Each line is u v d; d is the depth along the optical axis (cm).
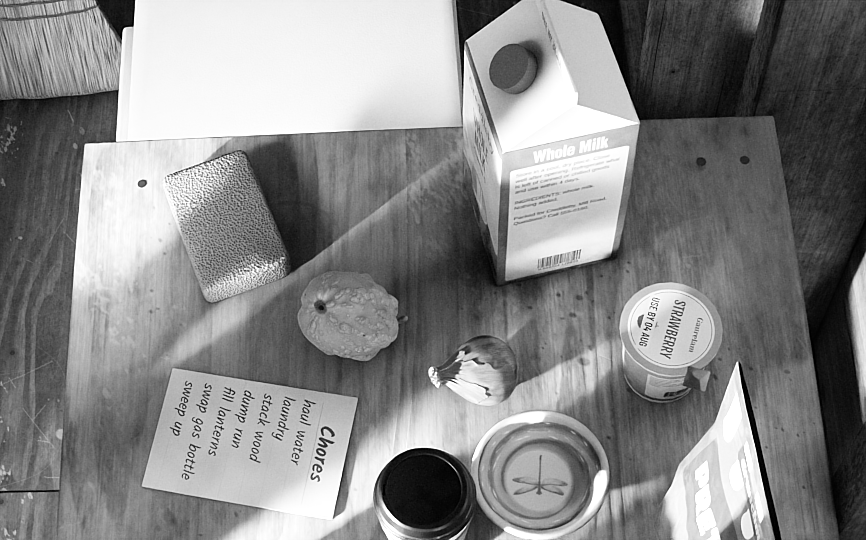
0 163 223.0
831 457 175.3
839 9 126.5
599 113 105.2
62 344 209.2
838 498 113.2
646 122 128.3
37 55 220.4
